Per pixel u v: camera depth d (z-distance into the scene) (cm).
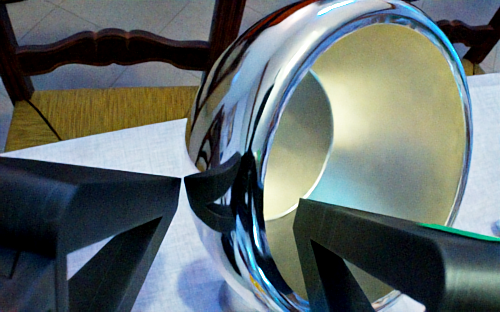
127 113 81.5
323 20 9.9
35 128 76.4
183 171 12.1
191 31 154.5
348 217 9.3
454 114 15.2
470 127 14.1
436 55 14.2
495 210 50.7
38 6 148.0
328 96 18.0
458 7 194.8
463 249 5.9
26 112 77.6
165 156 43.4
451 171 15.7
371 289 15.2
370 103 17.3
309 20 9.9
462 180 14.5
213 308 39.7
